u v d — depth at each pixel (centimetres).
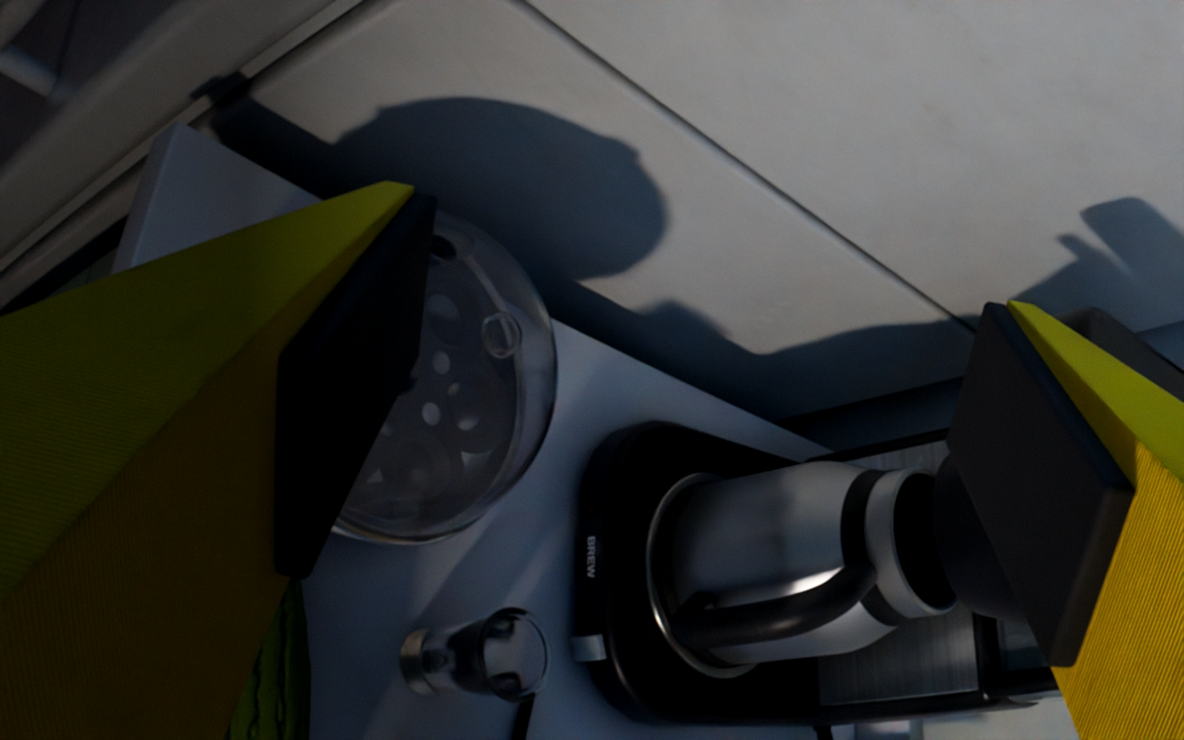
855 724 83.5
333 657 46.2
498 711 54.3
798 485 63.7
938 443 75.8
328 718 44.8
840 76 54.7
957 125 59.3
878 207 65.9
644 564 63.6
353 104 52.0
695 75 53.4
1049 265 74.1
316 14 47.4
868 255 71.9
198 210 45.4
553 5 47.8
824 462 66.7
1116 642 6.7
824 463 66.4
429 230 7.9
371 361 6.5
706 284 72.5
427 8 46.7
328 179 57.5
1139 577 6.6
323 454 5.5
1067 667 7.2
